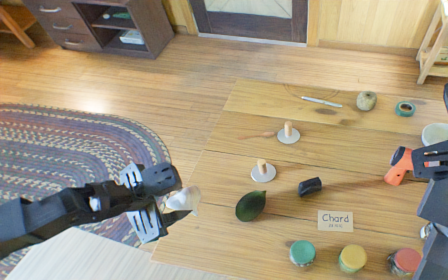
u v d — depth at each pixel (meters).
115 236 1.519
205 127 1.957
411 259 0.663
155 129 1.951
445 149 0.409
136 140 1.889
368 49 2.396
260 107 1.059
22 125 1.971
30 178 1.730
